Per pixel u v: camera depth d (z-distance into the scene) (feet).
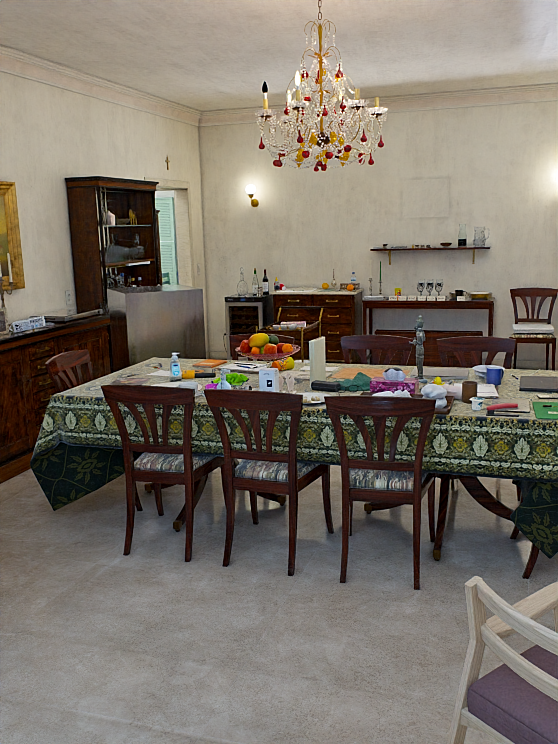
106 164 23.034
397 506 13.850
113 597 11.182
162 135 26.494
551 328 25.239
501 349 15.716
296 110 13.457
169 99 26.061
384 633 10.005
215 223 29.924
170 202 40.391
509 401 12.051
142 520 14.090
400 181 27.387
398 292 27.001
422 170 27.074
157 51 18.923
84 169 21.900
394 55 20.118
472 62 21.308
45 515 14.472
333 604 10.798
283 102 27.357
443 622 10.239
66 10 15.199
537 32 18.077
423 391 11.700
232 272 30.110
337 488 15.500
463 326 27.710
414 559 11.227
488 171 26.392
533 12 16.305
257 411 11.407
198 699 8.720
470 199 26.761
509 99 25.682
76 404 13.295
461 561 12.046
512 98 25.643
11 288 18.253
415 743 7.892
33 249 19.754
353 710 8.449
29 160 19.471
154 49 18.703
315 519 13.910
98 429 13.258
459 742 6.348
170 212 40.506
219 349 30.955
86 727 8.289
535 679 5.544
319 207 28.500
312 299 27.740
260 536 13.219
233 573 11.843
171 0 14.709
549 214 26.055
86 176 22.011
